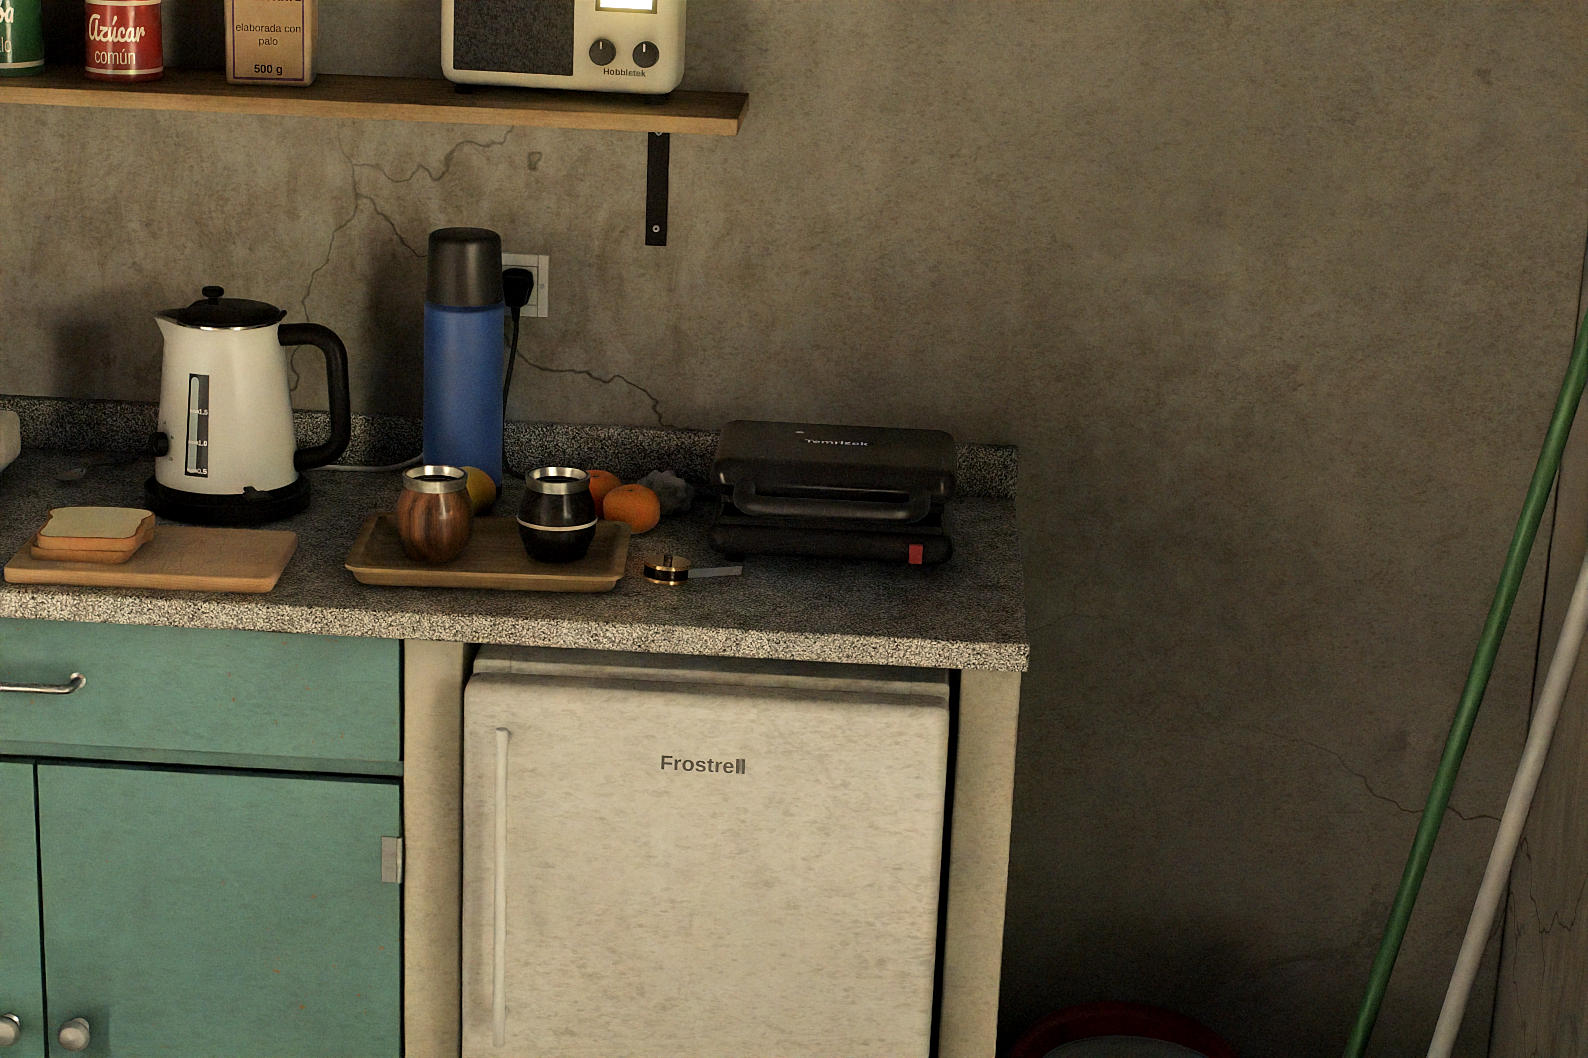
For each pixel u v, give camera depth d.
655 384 3.331
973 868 2.946
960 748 2.909
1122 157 3.233
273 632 2.899
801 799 2.862
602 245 3.287
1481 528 3.338
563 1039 2.948
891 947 2.903
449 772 2.940
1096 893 3.487
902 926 2.896
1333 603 3.371
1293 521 3.345
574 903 2.904
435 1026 3.022
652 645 2.849
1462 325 3.271
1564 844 3.206
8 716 2.938
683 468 3.337
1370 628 3.378
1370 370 3.291
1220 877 3.475
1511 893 3.459
